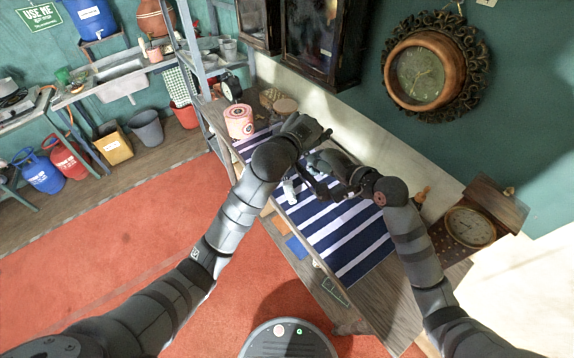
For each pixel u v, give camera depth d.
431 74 0.385
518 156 0.342
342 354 0.978
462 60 0.327
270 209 1.255
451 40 0.328
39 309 1.068
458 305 0.316
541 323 0.414
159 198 1.612
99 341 0.151
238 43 1.140
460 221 0.369
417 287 0.344
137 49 1.679
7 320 1.019
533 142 0.312
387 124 0.582
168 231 1.435
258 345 0.850
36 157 1.448
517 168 0.352
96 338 0.154
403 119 0.531
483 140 0.388
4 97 1.084
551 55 0.246
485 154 0.396
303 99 0.886
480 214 0.322
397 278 0.502
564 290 0.353
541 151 0.306
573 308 0.351
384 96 0.548
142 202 1.591
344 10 0.410
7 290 1.127
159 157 1.898
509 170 0.366
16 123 1.101
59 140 1.473
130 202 1.593
